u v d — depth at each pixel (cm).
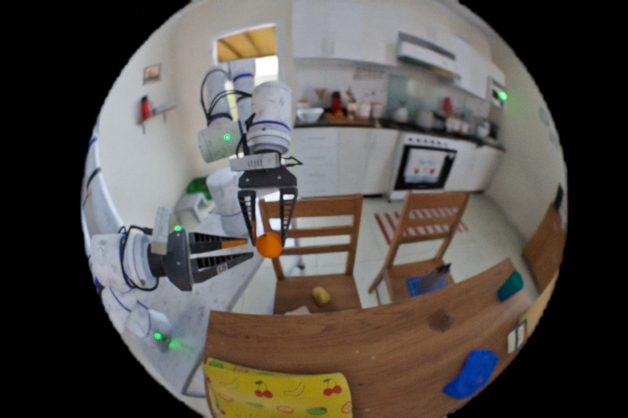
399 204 198.8
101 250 9.0
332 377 24.5
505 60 76.8
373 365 29.2
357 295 73.7
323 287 77.2
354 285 77.9
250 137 32.3
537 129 80.9
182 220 171.2
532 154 107.1
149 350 22.8
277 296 72.7
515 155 144.0
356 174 176.6
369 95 175.3
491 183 203.1
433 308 39.2
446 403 12.3
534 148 99.8
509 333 21.5
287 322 38.5
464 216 180.6
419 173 160.6
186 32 81.9
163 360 23.6
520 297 30.4
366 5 83.6
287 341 34.4
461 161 174.7
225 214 71.7
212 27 93.8
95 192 15.3
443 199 66.1
